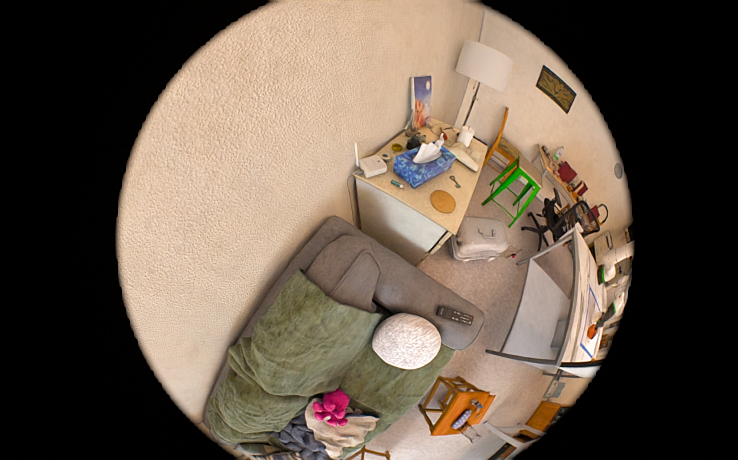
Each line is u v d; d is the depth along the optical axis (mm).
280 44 106
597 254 771
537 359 434
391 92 493
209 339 307
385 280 674
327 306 407
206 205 214
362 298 537
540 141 1103
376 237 1050
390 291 662
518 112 1064
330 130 416
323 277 451
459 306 629
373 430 450
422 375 608
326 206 656
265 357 330
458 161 681
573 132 533
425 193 592
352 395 535
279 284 530
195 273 232
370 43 234
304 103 281
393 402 539
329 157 494
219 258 302
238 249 358
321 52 187
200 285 255
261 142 262
